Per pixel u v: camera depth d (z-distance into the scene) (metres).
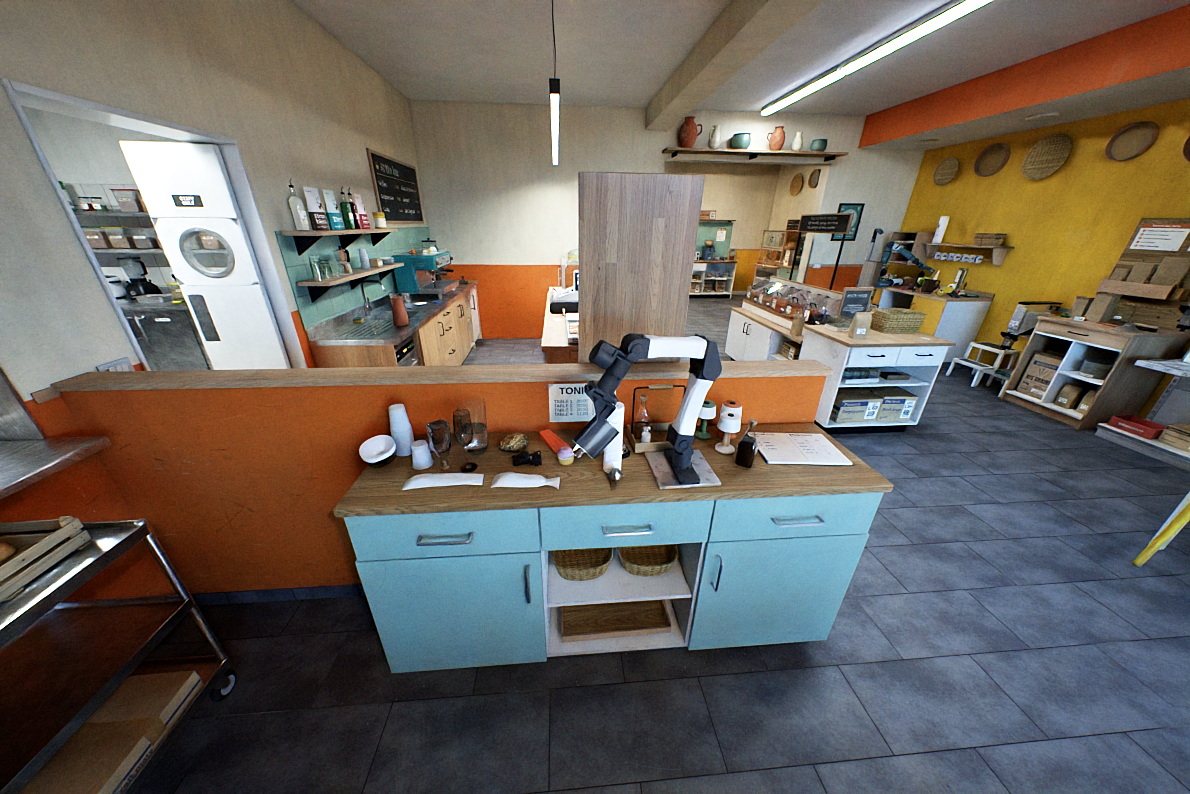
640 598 1.456
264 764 1.293
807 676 1.564
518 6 2.677
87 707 1.019
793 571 1.415
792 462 1.373
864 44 3.178
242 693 1.486
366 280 3.345
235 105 2.158
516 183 5.212
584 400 1.547
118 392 1.385
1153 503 2.575
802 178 8.079
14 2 1.278
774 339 4.089
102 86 1.523
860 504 1.304
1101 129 3.694
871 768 1.300
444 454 1.411
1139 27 2.776
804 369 1.560
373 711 1.436
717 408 1.613
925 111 4.386
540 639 1.458
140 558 1.619
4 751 0.942
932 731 1.397
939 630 1.748
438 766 1.293
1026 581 1.995
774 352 4.151
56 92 1.372
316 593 1.849
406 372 1.481
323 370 1.492
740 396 1.598
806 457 1.399
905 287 5.434
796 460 1.379
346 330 2.991
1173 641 1.712
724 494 1.230
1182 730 1.408
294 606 1.823
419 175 5.068
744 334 4.658
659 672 1.572
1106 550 2.194
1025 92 3.454
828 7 2.646
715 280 9.926
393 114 4.289
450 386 1.477
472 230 5.405
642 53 3.392
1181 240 3.219
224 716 1.417
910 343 3.011
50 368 1.347
